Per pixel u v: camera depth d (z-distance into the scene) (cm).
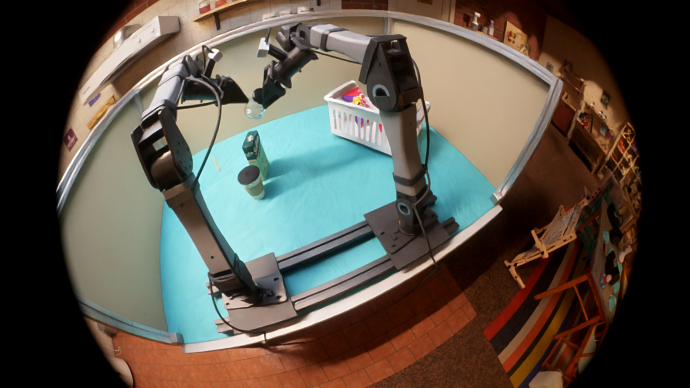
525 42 188.1
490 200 68.8
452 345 97.9
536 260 125.5
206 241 31.7
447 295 120.7
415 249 53.9
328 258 57.7
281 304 45.1
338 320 114.7
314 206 68.6
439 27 56.3
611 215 56.8
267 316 42.8
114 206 32.1
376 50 27.2
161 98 21.2
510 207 162.5
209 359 85.6
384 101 33.2
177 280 49.4
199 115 76.9
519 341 85.6
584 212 137.6
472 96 65.5
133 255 36.9
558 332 73.8
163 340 29.3
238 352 94.6
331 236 57.5
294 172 78.0
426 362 93.1
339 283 49.8
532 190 175.2
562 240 72.9
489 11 141.1
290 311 44.1
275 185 74.3
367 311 118.1
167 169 22.7
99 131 21.8
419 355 96.8
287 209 67.9
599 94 118.3
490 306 110.5
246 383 79.9
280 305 44.9
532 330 87.3
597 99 131.8
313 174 77.2
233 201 70.1
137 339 69.4
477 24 145.3
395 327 110.5
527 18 150.2
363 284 52.0
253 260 52.0
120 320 16.1
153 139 20.4
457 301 117.1
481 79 57.3
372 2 117.2
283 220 65.3
